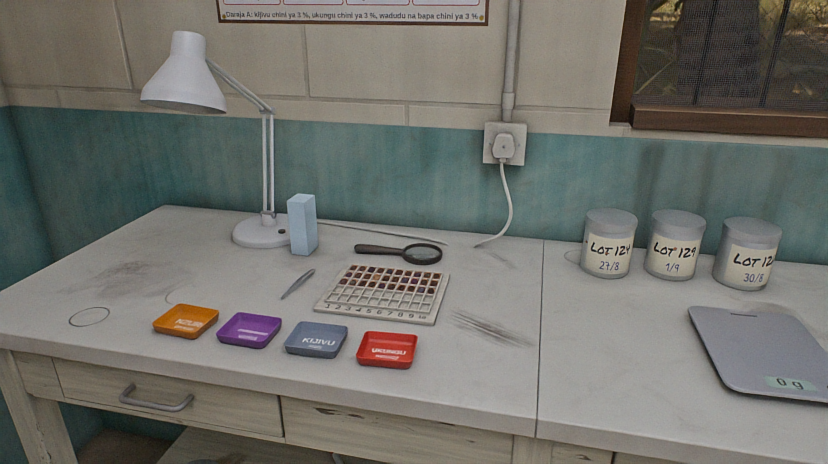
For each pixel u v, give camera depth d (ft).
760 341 2.703
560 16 3.411
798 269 3.547
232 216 4.399
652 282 3.384
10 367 3.128
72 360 2.990
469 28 3.562
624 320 2.985
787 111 3.414
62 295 3.230
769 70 3.451
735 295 3.237
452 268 3.557
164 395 2.927
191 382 2.840
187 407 2.922
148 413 3.025
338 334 2.839
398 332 2.876
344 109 3.975
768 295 3.237
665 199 3.693
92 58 4.292
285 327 2.919
